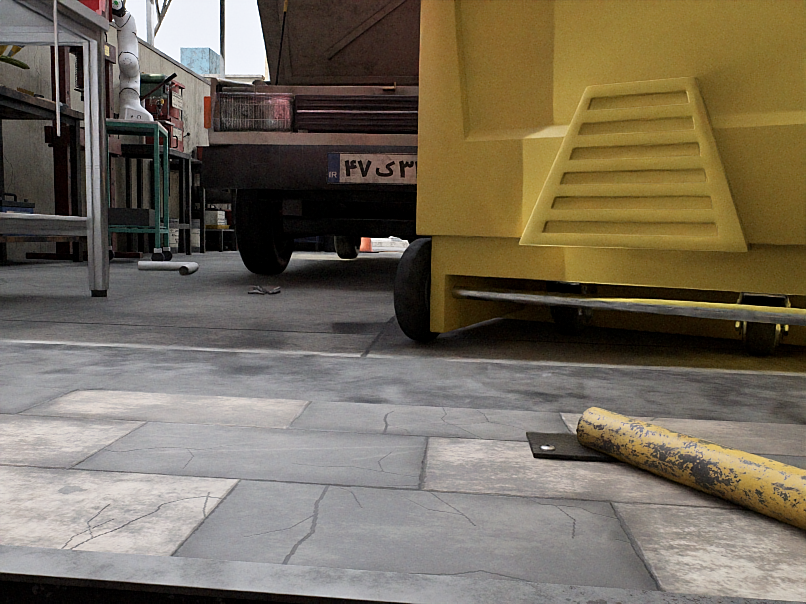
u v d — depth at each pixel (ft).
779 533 1.545
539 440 2.155
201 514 1.565
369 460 1.970
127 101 12.642
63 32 6.165
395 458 1.993
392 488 1.757
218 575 1.281
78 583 1.259
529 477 1.864
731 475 1.665
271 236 9.763
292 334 4.362
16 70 13.204
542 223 3.438
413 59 10.592
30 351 3.534
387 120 7.884
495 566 1.354
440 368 3.369
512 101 3.631
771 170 2.979
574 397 2.825
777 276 3.093
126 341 3.924
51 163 14.437
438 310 4.025
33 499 1.625
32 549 1.364
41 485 1.714
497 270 3.804
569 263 3.587
